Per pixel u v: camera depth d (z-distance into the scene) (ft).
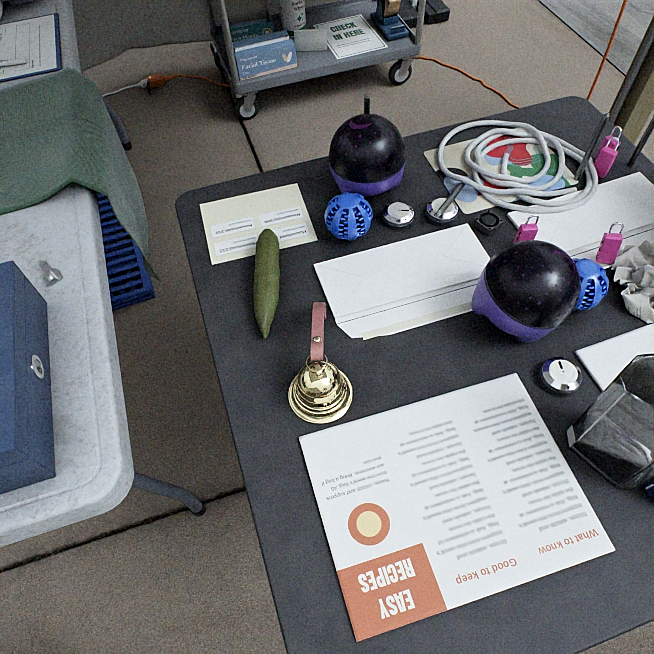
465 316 2.314
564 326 2.269
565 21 7.961
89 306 2.291
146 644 3.691
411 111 6.877
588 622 1.665
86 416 2.007
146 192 6.210
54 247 2.488
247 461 1.991
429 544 1.794
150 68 7.641
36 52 3.420
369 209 2.475
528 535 1.800
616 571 1.742
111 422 1.990
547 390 2.098
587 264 2.174
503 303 2.004
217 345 2.276
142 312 5.261
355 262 2.479
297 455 1.997
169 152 6.593
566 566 1.742
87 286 2.352
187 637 3.706
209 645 3.675
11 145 2.915
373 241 2.571
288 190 2.784
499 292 2.007
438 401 2.083
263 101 7.106
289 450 2.009
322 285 2.411
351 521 1.846
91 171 2.761
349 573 1.755
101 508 1.901
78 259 2.446
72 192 2.698
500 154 2.880
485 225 2.558
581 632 1.651
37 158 2.835
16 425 1.699
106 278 2.519
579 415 2.045
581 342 2.223
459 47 7.664
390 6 6.776
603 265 2.427
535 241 2.032
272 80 6.449
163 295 5.368
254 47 6.405
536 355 2.196
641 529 1.810
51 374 2.112
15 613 3.824
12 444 1.647
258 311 2.267
